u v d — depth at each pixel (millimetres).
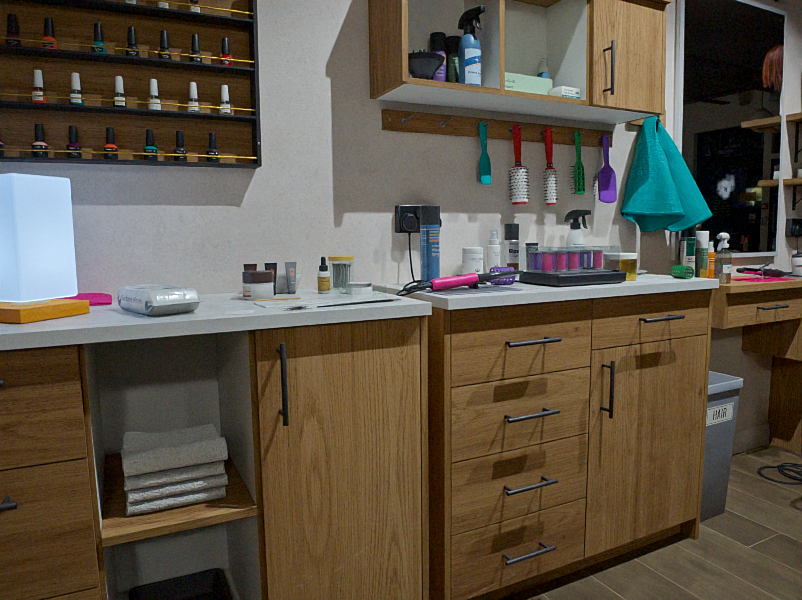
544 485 1547
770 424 2796
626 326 1690
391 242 1799
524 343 1470
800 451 2670
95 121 1402
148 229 1485
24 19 1313
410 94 1675
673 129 2314
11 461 981
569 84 1900
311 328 1204
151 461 1150
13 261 1052
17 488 988
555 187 2068
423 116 1787
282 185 1630
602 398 1674
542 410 1576
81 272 1425
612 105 1864
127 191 1454
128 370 1486
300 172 1650
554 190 1966
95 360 1390
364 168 1736
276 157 1615
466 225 1915
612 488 1731
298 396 1206
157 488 1165
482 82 1764
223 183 1558
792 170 2711
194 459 1184
